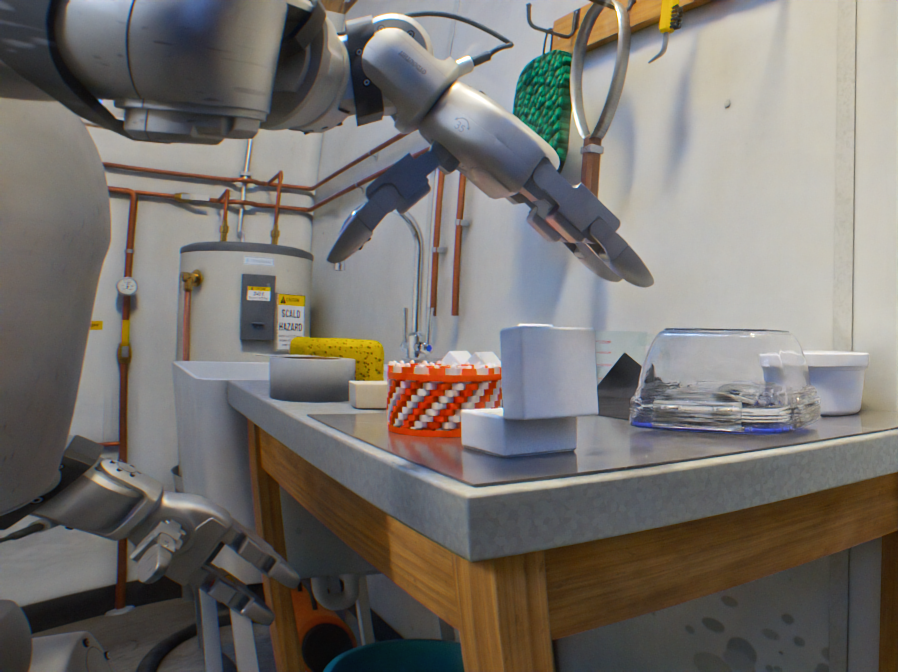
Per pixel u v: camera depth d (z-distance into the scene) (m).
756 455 0.544
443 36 1.707
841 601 0.920
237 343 1.739
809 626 0.951
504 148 0.402
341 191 2.059
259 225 2.180
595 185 1.129
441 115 0.391
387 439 0.499
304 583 1.600
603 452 0.514
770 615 0.990
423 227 1.677
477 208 1.504
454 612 0.452
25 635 0.352
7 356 0.295
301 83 0.288
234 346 1.732
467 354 0.917
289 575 0.611
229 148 2.055
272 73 0.248
